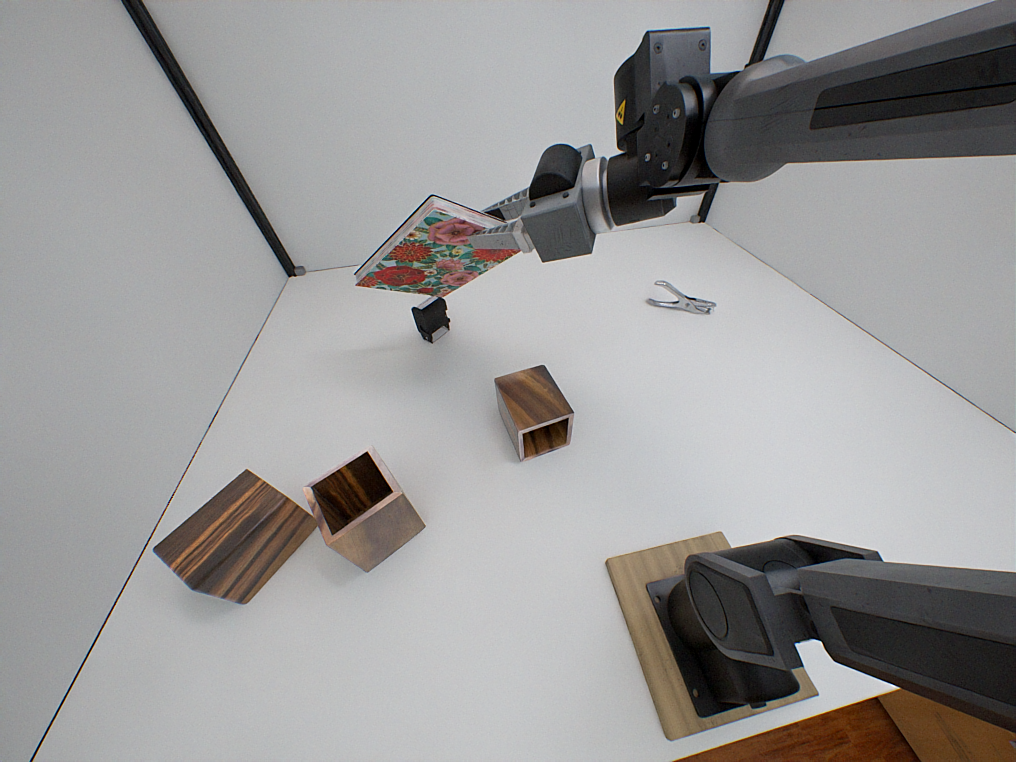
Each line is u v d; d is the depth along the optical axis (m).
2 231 0.327
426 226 0.348
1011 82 0.086
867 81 0.115
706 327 0.644
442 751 0.280
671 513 0.406
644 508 0.412
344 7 0.564
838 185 0.621
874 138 0.116
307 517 0.392
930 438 0.462
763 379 0.548
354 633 0.337
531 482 0.441
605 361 0.591
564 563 0.373
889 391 0.521
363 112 0.663
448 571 0.373
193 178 0.585
